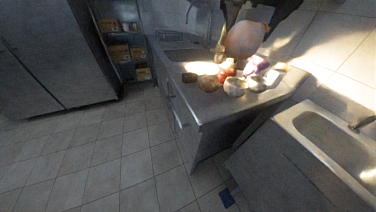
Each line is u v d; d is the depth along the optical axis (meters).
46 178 0.740
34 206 0.590
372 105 0.276
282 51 0.512
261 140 0.392
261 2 0.181
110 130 1.175
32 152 0.876
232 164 0.623
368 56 0.263
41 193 0.658
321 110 0.388
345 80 0.331
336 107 0.361
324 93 0.389
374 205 0.147
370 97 0.277
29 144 0.931
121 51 1.396
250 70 0.462
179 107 0.641
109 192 0.742
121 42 1.577
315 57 0.399
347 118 0.335
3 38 0.602
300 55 0.446
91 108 1.426
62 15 0.737
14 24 0.615
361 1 0.241
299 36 0.430
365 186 0.239
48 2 0.647
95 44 1.116
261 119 0.661
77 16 0.827
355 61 0.295
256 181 0.460
